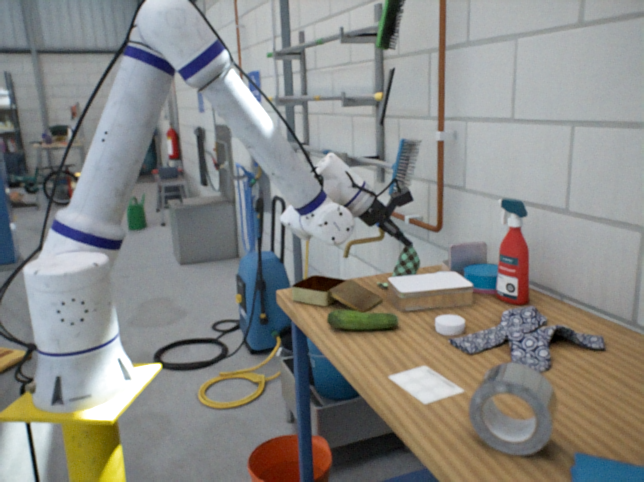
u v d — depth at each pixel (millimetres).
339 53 2717
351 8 2541
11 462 2463
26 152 11661
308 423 1742
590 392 1064
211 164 6238
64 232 1302
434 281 1547
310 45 2647
